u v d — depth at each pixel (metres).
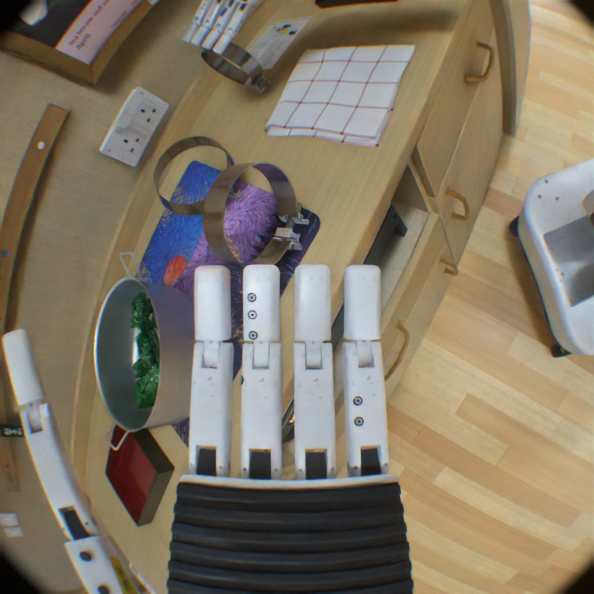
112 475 0.533
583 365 0.748
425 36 0.324
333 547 0.069
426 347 1.094
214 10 0.272
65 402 0.604
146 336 0.460
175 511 0.074
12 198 0.346
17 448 0.485
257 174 0.440
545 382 0.827
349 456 0.103
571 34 0.697
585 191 0.540
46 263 0.469
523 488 0.772
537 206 0.625
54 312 0.519
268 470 0.099
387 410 1.129
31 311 0.469
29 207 0.394
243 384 0.112
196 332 0.117
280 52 0.476
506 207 0.987
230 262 0.301
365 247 0.358
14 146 0.313
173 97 0.524
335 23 0.420
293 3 0.504
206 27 0.294
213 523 0.073
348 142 0.367
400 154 0.329
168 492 0.457
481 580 0.710
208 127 0.538
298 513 0.077
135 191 0.553
